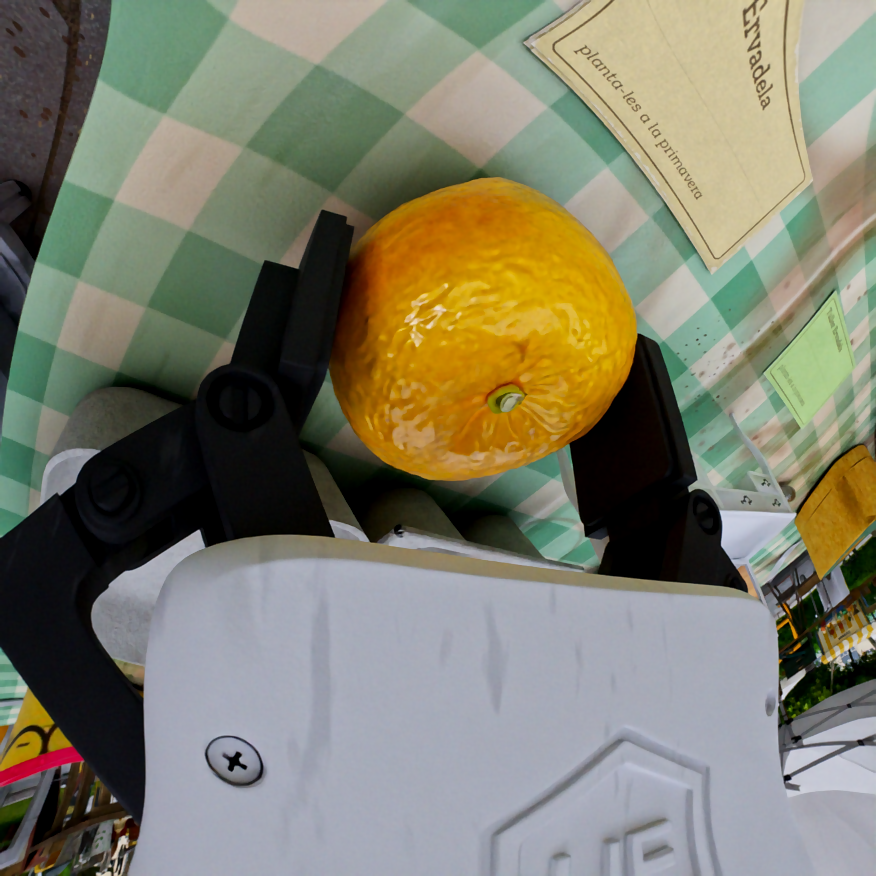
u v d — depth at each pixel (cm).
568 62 9.0
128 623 20.6
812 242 15.1
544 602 5.5
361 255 9.6
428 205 9.3
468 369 9.2
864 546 754.6
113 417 11.2
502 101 10.0
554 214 9.3
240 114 8.6
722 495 16.0
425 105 9.7
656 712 5.3
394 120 9.9
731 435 24.3
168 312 11.9
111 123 7.4
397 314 8.7
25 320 9.9
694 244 14.2
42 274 9.3
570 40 8.4
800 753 368.0
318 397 15.6
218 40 6.9
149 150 8.4
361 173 10.7
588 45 8.6
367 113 9.6
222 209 10.3
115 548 5.8
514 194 9.3
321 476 15.7
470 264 8.4
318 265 8.3
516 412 11.1
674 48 8.6
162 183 9.2
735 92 9.7
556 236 8.9
